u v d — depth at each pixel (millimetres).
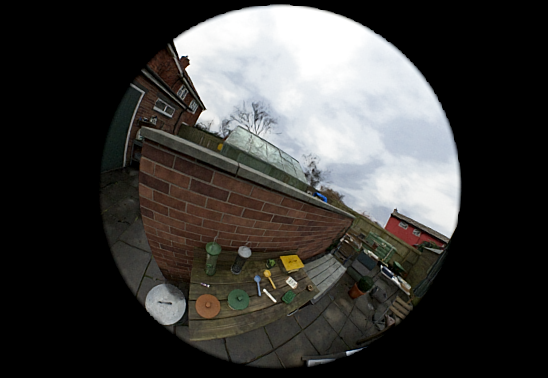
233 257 546
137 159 947
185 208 380
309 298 445
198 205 415
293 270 663
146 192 232
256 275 532
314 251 1406
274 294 427
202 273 344
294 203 717
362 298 894
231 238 578
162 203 299
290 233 844
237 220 553
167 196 309
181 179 331
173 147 253
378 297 770
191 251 459
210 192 426
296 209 757
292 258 772
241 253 429
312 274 925
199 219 435
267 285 482
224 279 392
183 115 2487
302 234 955
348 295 1018
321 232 1183
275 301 374
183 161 314
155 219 285
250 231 629
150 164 219
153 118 1089
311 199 754
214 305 192
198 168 361
